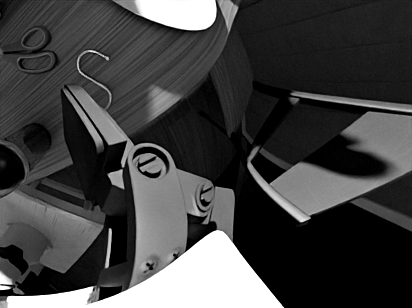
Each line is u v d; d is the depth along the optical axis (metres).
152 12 0.120
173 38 0.122
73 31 0.201
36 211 0.414
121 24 0.161
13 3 0.239
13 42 0.261
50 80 0.242
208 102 0.427
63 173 1.108
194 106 0.505
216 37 0.060
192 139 0.533
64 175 1.107
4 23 0.260
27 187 0.468
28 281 0.809
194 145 0.525
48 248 0.417
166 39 0.129
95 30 0.183
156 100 0.158
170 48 0.129
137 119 0.179
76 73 0.216
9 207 0.479
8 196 0.465
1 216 0.523
